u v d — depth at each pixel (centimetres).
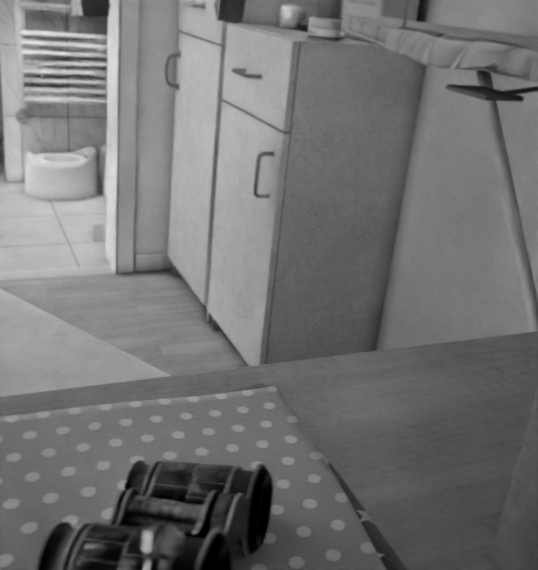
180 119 218.1
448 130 151.5
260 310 169.3
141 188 234.4
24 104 307.7
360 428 36.0
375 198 165.9
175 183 228.0
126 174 228.9
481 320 146.0
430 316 162.0
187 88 209.5
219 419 35.3
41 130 323.0
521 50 72.5
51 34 298.7
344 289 173.0
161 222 241.8
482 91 81.4
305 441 34.3
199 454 32.6
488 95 78.8
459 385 41.0
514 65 71.9
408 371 42.0
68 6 297.0
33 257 247.6
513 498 27.0
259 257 167.5
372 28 105.0
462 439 36.0
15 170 325.6
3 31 301.3
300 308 170.3
